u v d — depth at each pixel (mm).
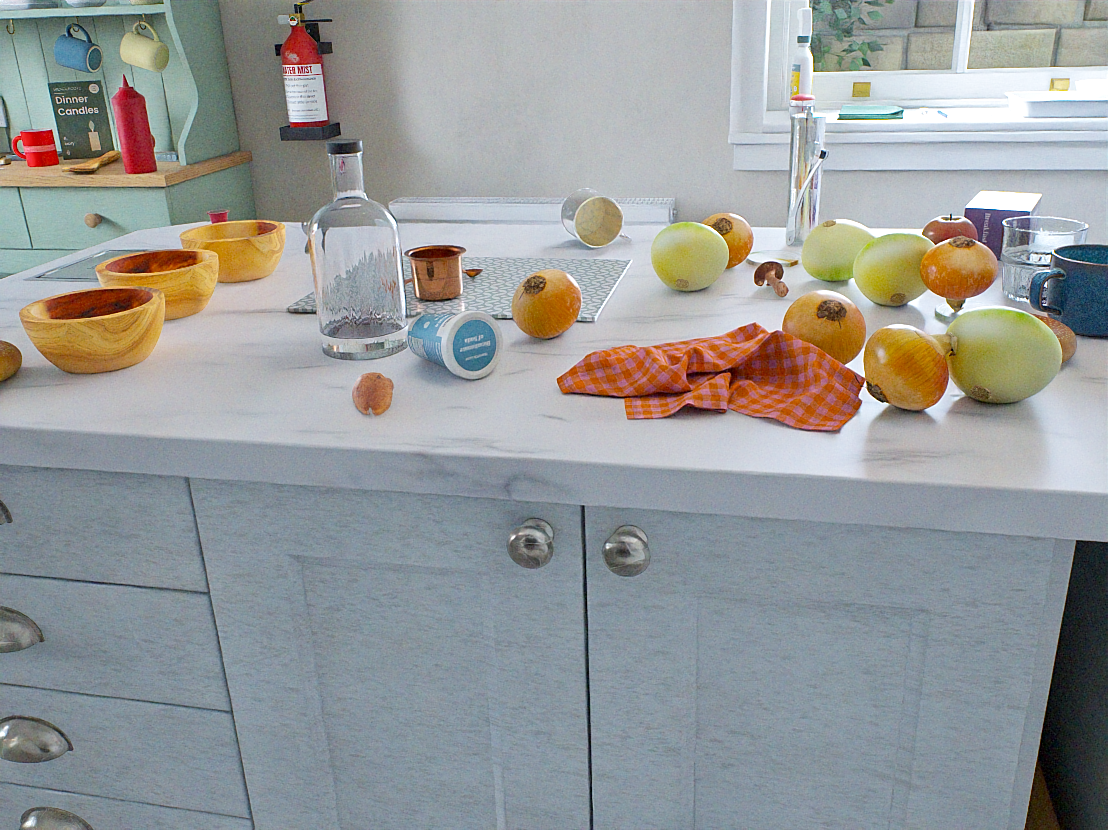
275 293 1312
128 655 1027
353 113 2869
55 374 1040
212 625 988
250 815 1079
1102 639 974
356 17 2766
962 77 2756
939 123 2521
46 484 966
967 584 799
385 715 994
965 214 1337
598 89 2699
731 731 912
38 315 1056
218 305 1267
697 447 816
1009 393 855
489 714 962
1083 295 1011
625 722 923
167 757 1070
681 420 869
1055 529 736
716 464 785
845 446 808
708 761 930
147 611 999
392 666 969
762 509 780
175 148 2989
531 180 2830
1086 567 1035
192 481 927
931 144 2557
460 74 2763
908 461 778
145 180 2565
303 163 2958
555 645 907
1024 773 875
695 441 827
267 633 976
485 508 869
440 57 2757
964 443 805
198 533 954
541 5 2650
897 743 878
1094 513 725
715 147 2689
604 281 1284
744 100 2614
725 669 888
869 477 755
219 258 1336
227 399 955
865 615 839
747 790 932
